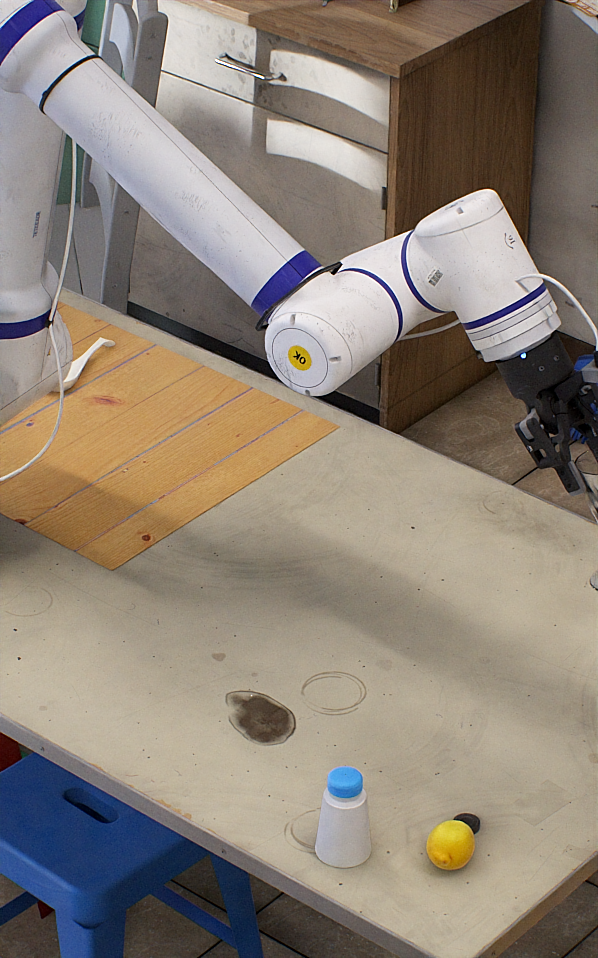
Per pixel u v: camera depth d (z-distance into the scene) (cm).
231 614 349.6
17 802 363.3
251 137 509.4
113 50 484.5
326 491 373.1
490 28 494.3
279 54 495.8
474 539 364.2
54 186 338.6
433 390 527.3
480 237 299.8
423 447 382.6
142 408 389.6
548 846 313.5
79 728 330.0
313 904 307.6
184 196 302.3
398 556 360.8
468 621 349.2
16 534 363.5
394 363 513.0
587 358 515.2
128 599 351.9
